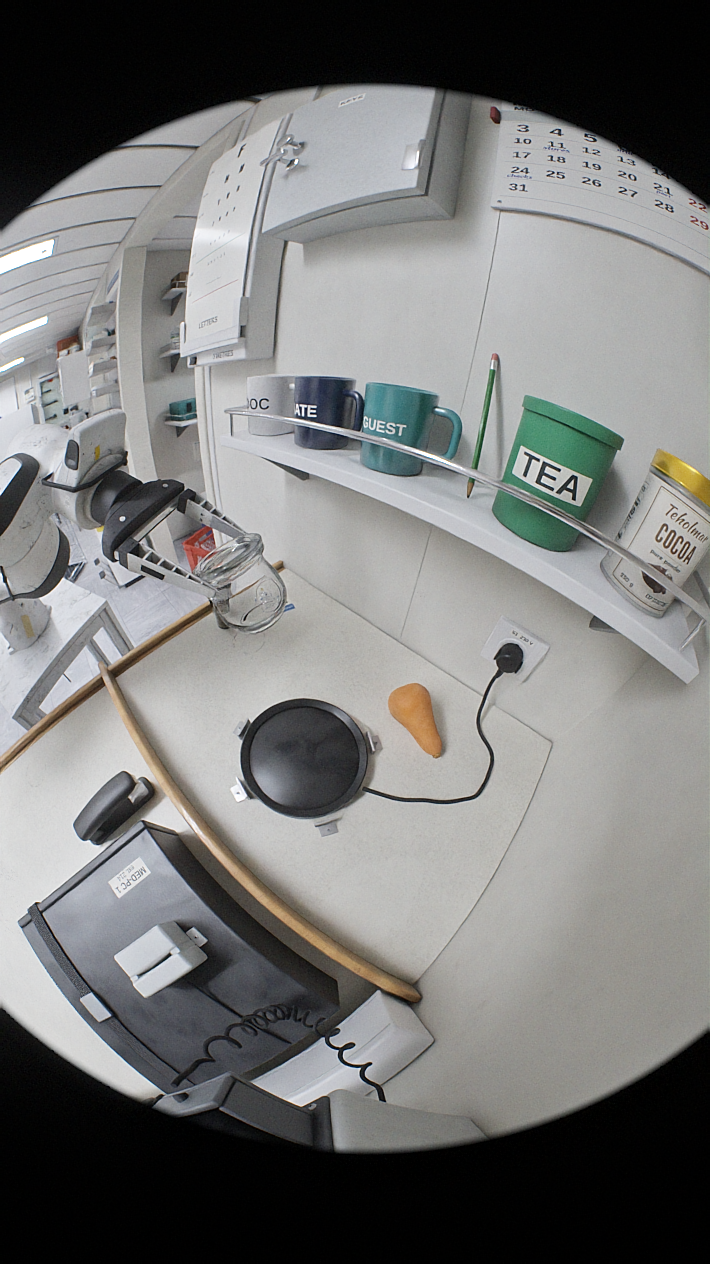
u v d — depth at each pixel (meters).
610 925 0.090
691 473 0.119
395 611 0.555
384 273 0.221
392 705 0.439
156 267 0.619
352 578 0.582
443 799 0.386
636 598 0.196
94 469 0.193
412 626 0.547
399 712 0.430
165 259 0.610
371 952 0.224
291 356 0.377
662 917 0.059
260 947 0.171
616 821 0.177
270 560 0.745
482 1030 0.069
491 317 0.204
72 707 0.371
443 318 0.233
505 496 0.240
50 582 0.239
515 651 0.396
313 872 0.297
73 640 0.501
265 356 0.380
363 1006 0.146
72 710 0.368
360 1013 0.135
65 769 0.295
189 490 0.283
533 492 0.212
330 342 0.328
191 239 0.543
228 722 0.428
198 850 0.286
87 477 0.189
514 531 0.242
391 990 0.161
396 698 0.437
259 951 0.161
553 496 0.203
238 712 0.443
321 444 0.342
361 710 0.477
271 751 0.394
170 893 0.180
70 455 0.162
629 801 0.179
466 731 0.468
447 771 0.417
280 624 0.582
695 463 0.156
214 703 0.446
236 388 0.488
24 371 1.204
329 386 0.287
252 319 0.311
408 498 0.270
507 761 0.433
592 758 0.299
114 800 0.258
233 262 0.230
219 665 0.497
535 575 0.230
